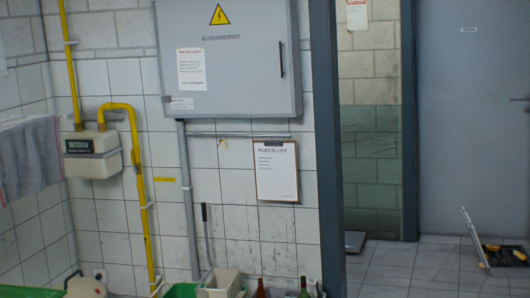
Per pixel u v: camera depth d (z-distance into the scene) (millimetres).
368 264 4325
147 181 3421
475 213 4627
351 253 4527
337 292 3227
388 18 4310
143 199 3338
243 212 3283
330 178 3082
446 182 4637
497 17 4245
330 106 2990
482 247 4338
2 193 2483
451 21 4343
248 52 2908
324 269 3217
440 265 4232
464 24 4321
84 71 3369
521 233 4559
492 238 4624
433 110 4534
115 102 3358
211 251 3406
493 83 4359
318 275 3239
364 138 4576
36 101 3330
